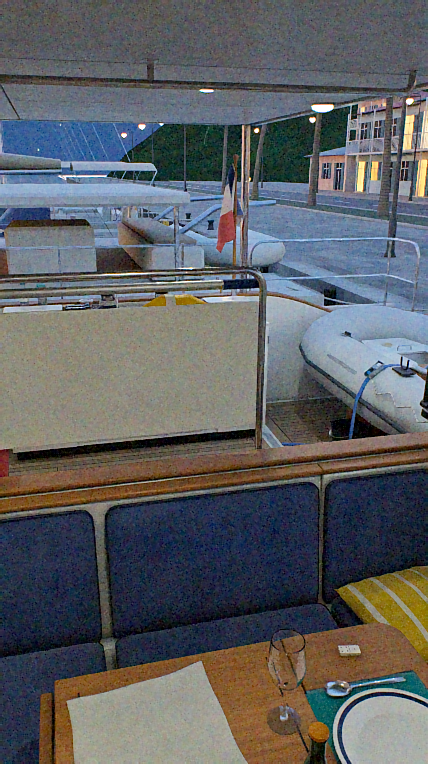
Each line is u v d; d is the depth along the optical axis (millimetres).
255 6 1224
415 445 2105
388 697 1270
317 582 2045
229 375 1977
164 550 1860
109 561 1849
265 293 1913
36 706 1587
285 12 1270
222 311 1901
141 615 1891
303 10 1254
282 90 1927
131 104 3044
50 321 1783
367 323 4542
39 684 1654
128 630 1892
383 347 4210
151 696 1290
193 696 1290
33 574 1774
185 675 1343
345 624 1909
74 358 1835
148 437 4113
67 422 1895
